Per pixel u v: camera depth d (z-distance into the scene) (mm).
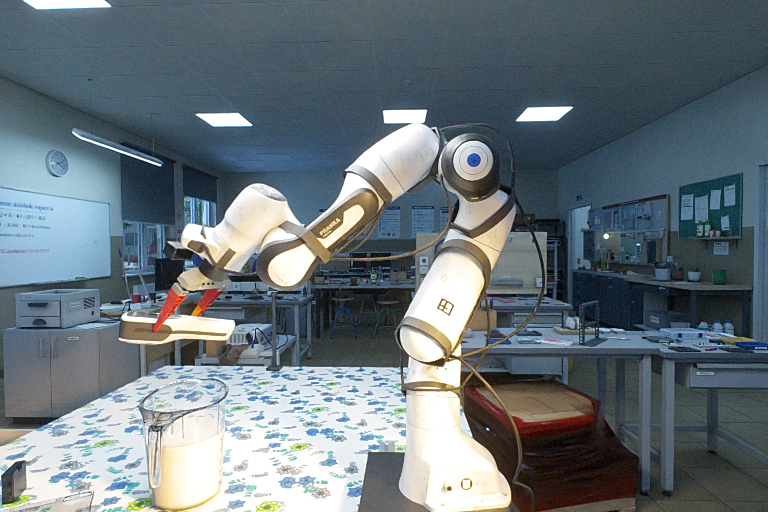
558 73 4342
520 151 7868
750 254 4368
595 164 7775
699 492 2229
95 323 3309
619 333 2509
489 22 3349
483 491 841
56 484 999
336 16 3249
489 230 809
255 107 5329
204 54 3870
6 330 3090
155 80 4459
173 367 1982
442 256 845
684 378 2241
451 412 849
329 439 1225
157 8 3127
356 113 5591
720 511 2068
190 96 4925
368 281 6357
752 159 4337
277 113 5571
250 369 1941
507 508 819
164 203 7328
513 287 4155
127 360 3404
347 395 1591
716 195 4812
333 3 3076
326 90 4770
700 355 2144
